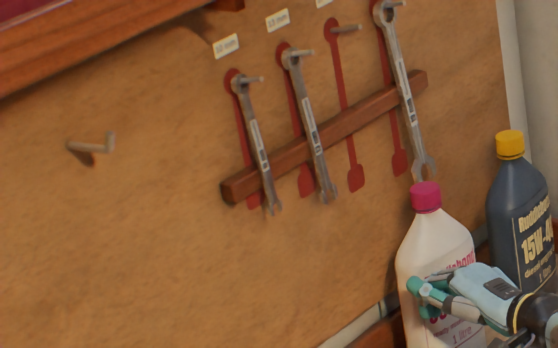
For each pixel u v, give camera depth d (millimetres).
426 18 2022
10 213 1525
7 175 1515
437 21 2042
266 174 1776
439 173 2096
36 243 1556
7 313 1540
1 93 1291
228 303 1797
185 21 1676
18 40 1297
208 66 1714
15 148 1518
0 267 1525
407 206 2049
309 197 1886
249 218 1805
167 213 1697
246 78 1730
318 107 1874
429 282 1864
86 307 1622
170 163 1689
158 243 1693
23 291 1552
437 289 1846
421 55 2025
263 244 1831
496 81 2174
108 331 1652
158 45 1650
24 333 1561
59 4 1327
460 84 2105
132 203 1653
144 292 1687
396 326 2062
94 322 1635
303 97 1818
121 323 1666
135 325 1683
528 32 2212
